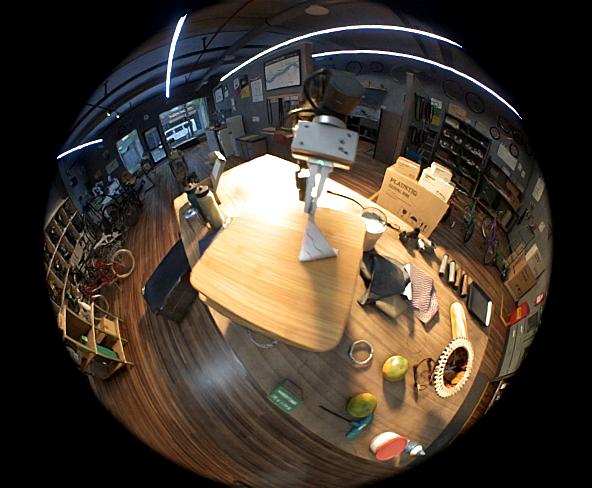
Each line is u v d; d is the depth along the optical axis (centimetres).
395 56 151.5
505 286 87.9
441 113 203.7
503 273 95.4
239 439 44.2
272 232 32.5
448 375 16.9
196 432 37.4
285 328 20.7
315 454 35.3
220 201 83.2
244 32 101.3
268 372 33.2
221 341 106.7
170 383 69.2
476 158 190.7
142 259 161.9
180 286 110.9
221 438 40.7
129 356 70.1
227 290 24.6
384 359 32.9
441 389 13.2
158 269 112.4
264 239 31.4
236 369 92.0
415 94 148.8
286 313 22.2
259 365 34.5
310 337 19.8
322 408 24.7
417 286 45.4
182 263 116.9
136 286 132.9
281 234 32.1
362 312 43.4
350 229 32.4
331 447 40.3
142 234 197.9
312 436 51.3
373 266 49.9
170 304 101.0
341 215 35.1
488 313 28.2
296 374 32.8
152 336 97.2
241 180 97.3
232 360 96.8
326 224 33.4
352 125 433.7
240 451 32.8
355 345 37.1
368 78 288.1
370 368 31.9
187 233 68.3
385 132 267.2
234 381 84.7
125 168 398.5
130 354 72.5
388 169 160.6
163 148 525.0
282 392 22.2
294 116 42.8
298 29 108.3
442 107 186.3
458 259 141.5
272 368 34.0
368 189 237.1
